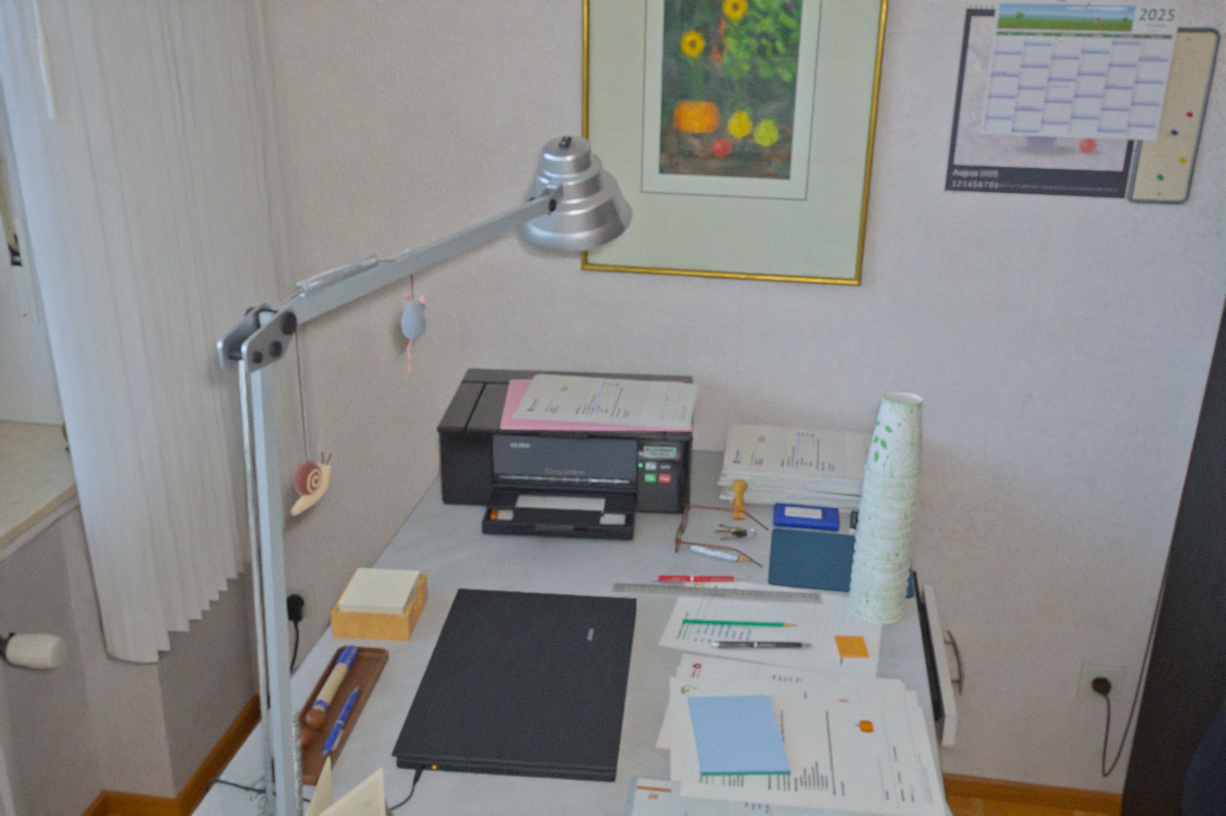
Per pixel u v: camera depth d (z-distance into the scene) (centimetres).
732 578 182.1
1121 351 215.4
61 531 222.3
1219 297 209.4
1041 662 240.0
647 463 199.4
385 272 114.4
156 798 241.3
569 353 232.4
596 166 152.1
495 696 150.1
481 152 220.9
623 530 191.9
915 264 215.6
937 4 199.7
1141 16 194.6
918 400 164.4
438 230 227.7
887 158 209.8
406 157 223.5
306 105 223.1
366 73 219.1
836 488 205.8
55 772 226.8
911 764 142.4
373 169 225.4
